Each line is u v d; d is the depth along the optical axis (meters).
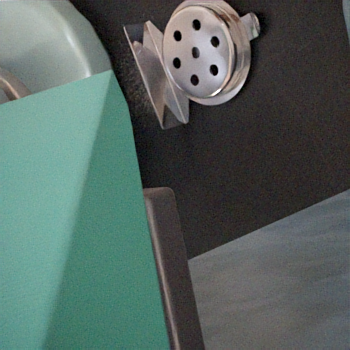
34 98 0.063
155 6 0.575
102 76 0.063
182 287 0.195
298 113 0.523
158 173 0.605
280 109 0.531
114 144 0.052
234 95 0.545
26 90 0.616
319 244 0.333
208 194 0.581
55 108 0.057
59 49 0.591
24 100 0.064
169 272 0.193
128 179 0.052
